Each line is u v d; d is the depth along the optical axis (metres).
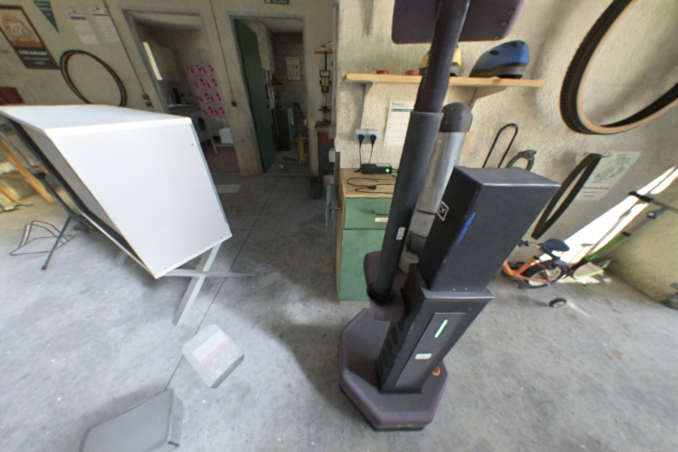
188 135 0.959
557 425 0.965
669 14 0.913
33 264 1.720
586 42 0.899
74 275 1.634
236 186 3.180
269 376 1.097
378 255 0.748
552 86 1.059
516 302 1.535
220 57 2.622
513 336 1.317
